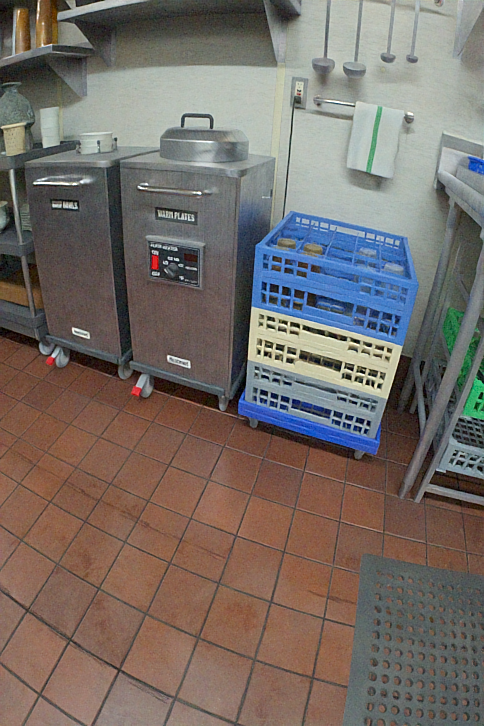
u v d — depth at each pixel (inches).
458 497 46.11
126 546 41.13
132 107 60.87
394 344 43.00
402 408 62.97
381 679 30.45
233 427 58.70
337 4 43.79
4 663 27.77
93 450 52.12
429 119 47.87
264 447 55.77
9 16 56.27
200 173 41.90
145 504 46.18
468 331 35.66
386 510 47.78
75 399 60.19
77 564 38.31
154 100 59.22
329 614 36.57
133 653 31.69
